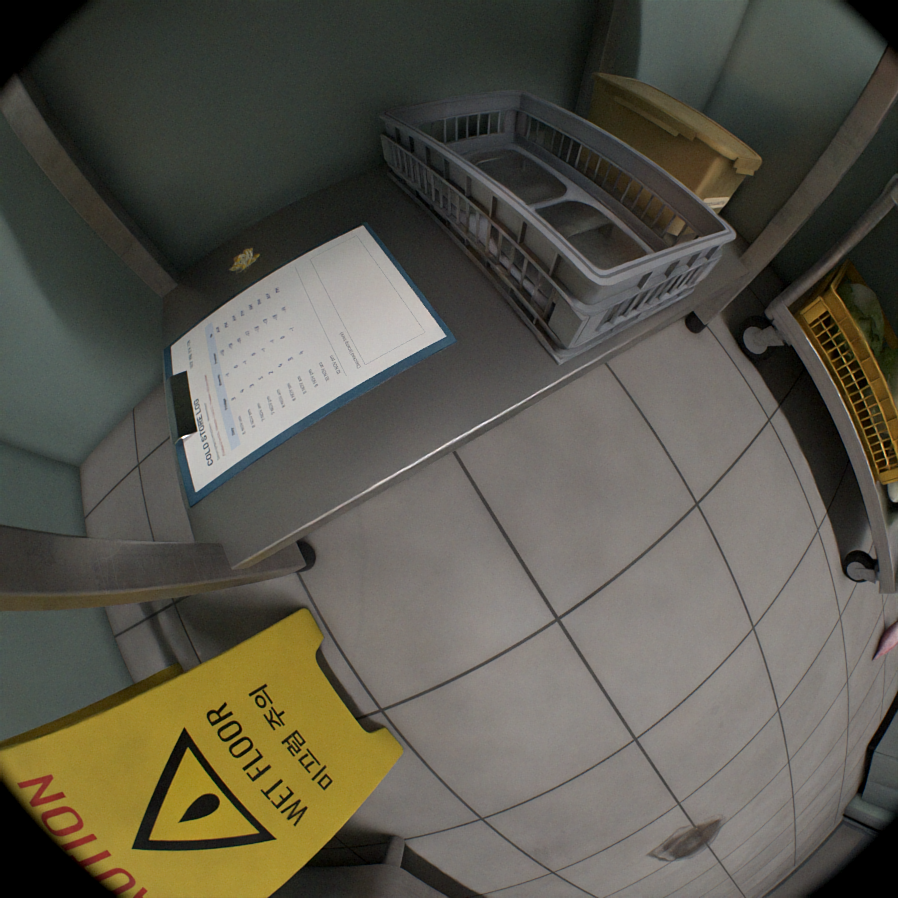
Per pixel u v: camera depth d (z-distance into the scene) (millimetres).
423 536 441
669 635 391
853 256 350
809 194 184
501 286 305
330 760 242
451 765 334
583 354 298
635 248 329
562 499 456
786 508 442
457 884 214
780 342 431
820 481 455
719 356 532
